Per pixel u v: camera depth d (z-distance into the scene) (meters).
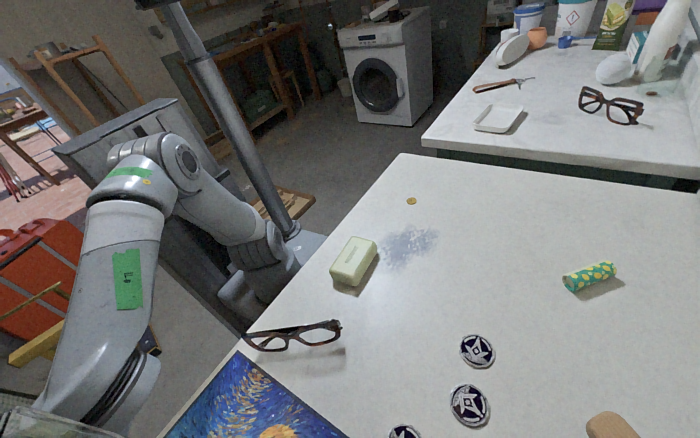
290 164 2.640
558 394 0.335
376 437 0.339
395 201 0.647
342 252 0.524
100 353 0.234
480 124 0.722
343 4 3.334
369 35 2.237
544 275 0.446
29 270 1.551
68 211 2.845
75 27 2.159
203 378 1.317
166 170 0.359
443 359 0.387
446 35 2.974
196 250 0.717
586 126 0.660
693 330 0.354
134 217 0.300
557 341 0.375
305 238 0.873
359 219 0.627
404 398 0.363
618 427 0.279
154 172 0.340
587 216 0.512
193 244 0.707
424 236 0.553
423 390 0.365
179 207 0.427
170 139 0.372
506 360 0.371
